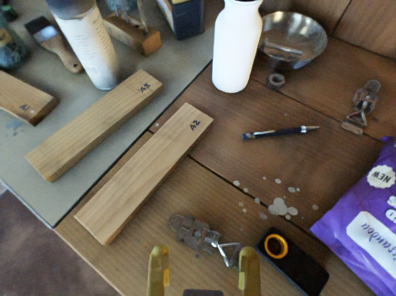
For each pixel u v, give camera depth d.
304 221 0.336
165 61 0.490
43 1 0.597
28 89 0.436
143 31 0.481
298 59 0.470
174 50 0.505
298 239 0.325
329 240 0.309
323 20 0.508
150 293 0.213
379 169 0.332
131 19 0.500
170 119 0.399
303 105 0.431
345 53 0.492
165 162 0.362
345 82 0.455
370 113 0.421
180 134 0.385
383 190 0.314
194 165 0.380
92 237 0.331
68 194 0.361
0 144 0.404
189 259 0.316
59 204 0.354
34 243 1.198
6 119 0.428
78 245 0.327
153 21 0.552
